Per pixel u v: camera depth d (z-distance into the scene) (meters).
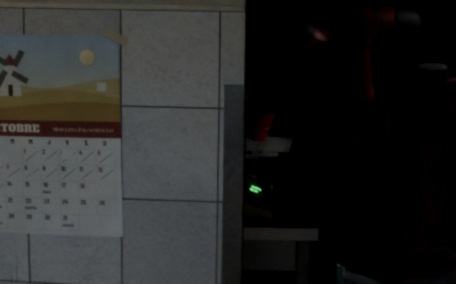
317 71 5.229
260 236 3.317
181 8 2.437
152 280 2.525
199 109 2.465
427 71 3.362
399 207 5.395
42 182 2.517
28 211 2.528
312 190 3.662
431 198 3.392
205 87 2.457
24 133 2.507
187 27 2.445
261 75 5.257
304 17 5.680
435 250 3.397
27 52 2.483
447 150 5.350
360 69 3.391
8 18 2.481
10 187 2.525
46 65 2.482
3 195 2.529
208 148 2.474
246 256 3.397
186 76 2.458
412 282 3.331
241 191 2.477
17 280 2.557
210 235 2.498
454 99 3.446
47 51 2.478
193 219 2.497
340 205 5.783
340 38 3.817
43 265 2.546
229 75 2.449
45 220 2.527
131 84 2.472
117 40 2.459
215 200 2.487
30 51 2.482
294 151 4.131
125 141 2.490
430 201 3.393
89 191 2.508
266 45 5.717
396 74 5.195
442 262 3.405
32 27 2.478
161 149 2.484
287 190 3.657
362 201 5.407
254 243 3.390
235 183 2.476
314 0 5.665
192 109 2.466
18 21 2.479
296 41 3.783
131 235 2.516
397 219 5.401
